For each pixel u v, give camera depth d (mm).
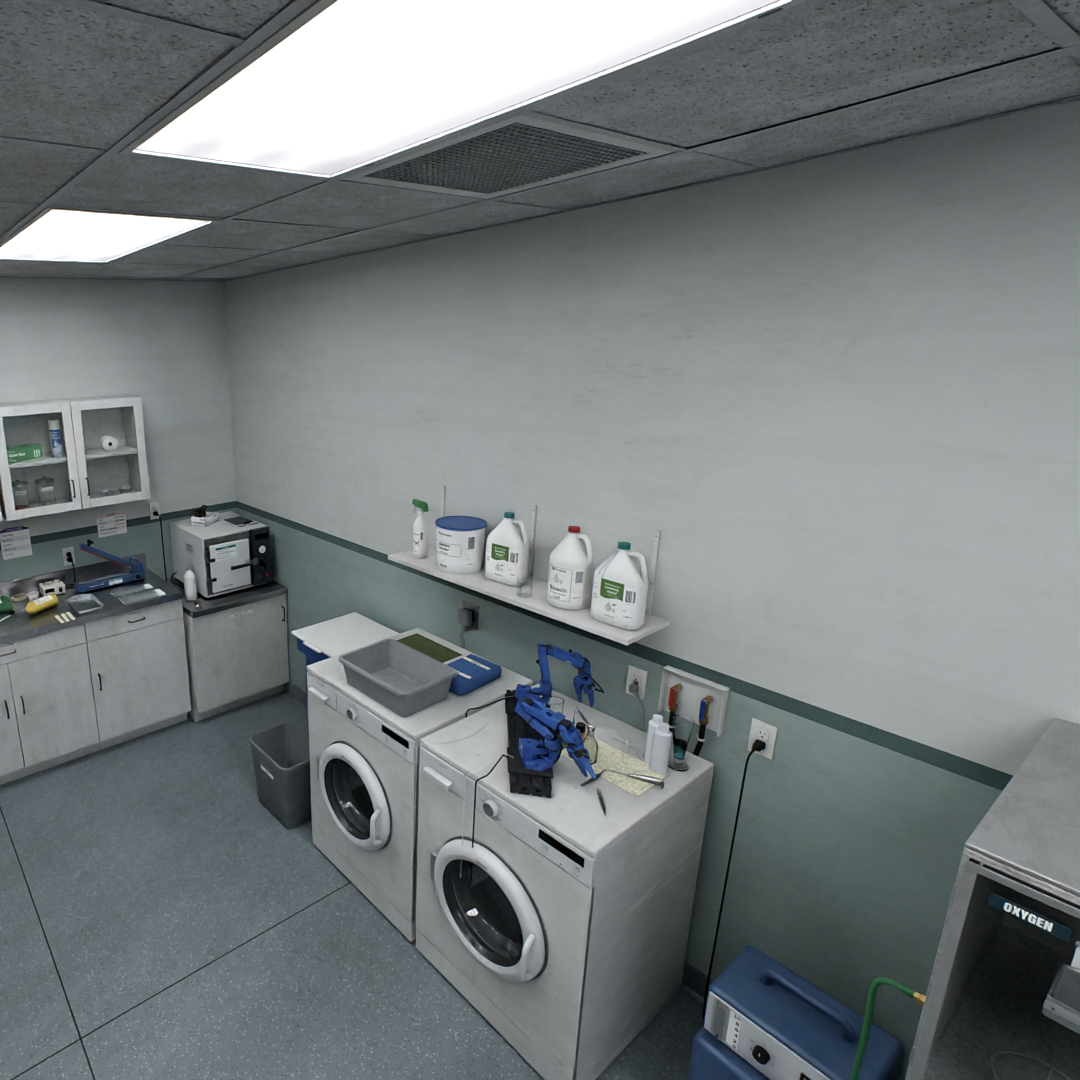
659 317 2108
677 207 2009
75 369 3973
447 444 2971
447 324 2849
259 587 4381
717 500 2056
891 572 1732
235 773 3749
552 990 2024
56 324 3861
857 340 1709
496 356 2665
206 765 3830
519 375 2589
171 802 3521
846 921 1963
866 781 1858
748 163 1751
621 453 2293
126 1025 2352
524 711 2116
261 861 3093
